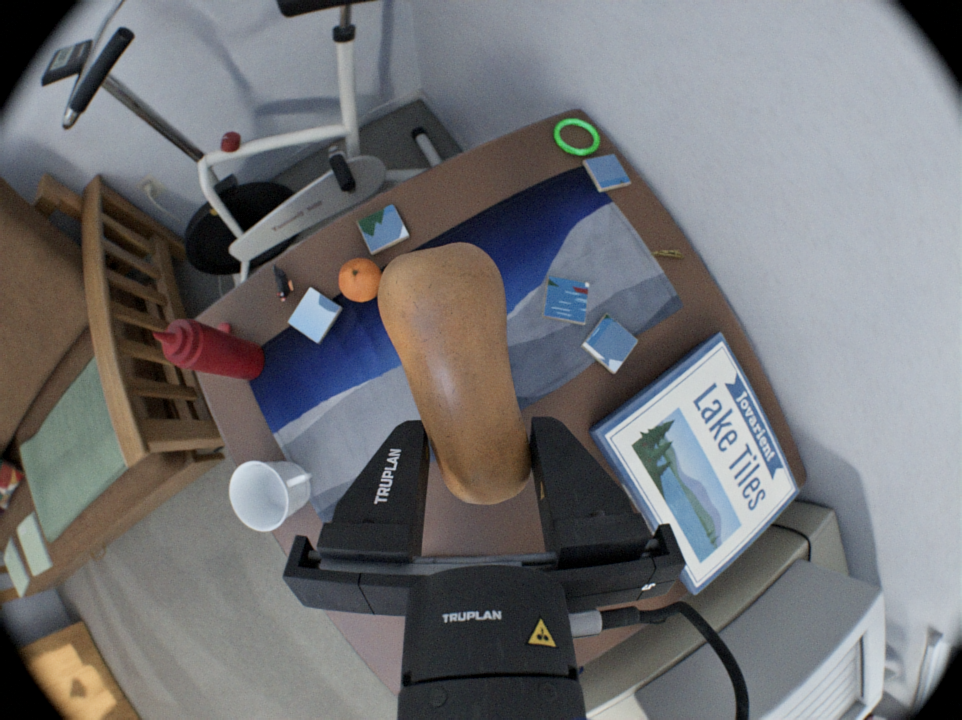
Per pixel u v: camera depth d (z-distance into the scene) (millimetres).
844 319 377
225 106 862
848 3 126
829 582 381
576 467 174
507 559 139
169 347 331
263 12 640
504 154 562
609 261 546
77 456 710
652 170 590
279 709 1039
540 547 497
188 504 1135
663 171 567
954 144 116
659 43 387
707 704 343
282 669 1071
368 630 471
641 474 464
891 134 187
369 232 529
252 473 441
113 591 1045
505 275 537
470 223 545
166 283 994
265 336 515
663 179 580
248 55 748
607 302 539
